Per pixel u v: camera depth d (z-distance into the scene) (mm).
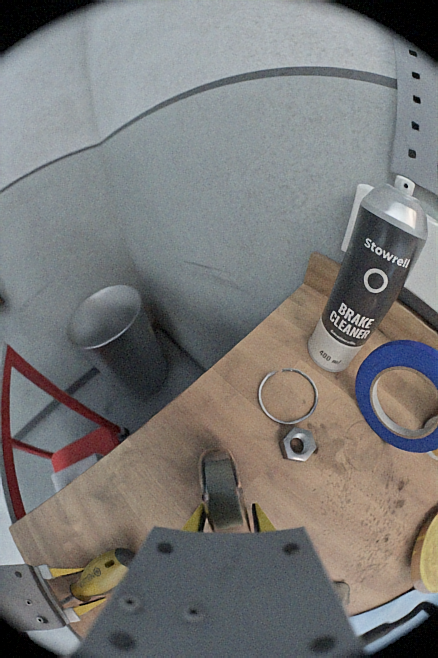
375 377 148
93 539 110
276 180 252
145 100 252
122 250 948
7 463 181
